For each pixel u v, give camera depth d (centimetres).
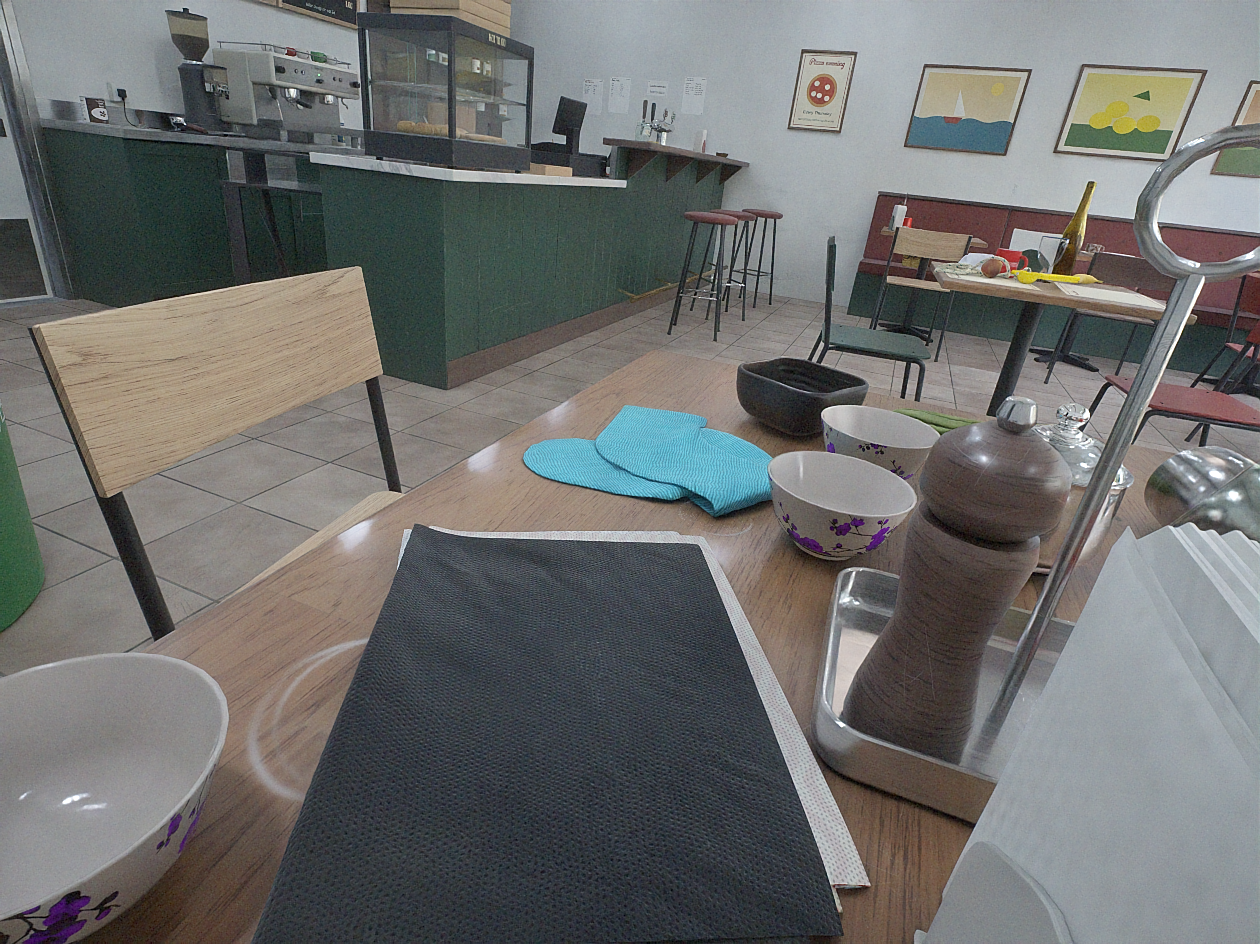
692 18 576.4
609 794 25.1
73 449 205.4
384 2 501.7
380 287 283.6
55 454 201.3
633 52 604.5
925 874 24.6
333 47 473.3
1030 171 522.5
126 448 64.4
